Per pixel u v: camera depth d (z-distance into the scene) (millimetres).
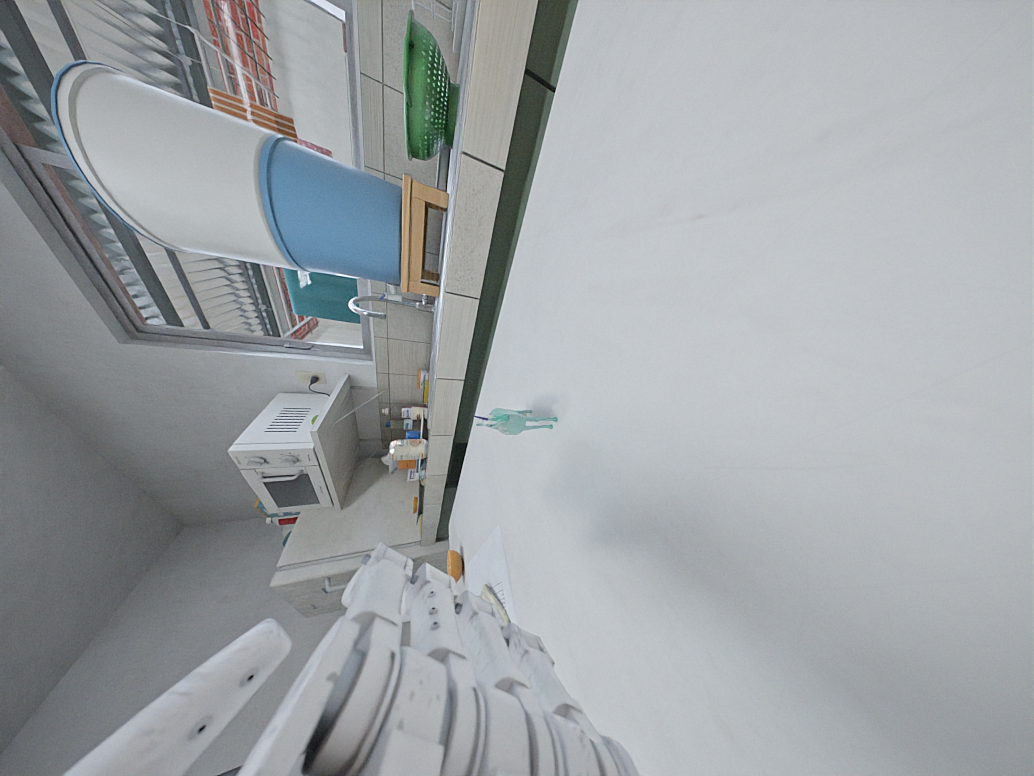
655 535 112
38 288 617
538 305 252
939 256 51
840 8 66
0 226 539
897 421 55
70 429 842
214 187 355
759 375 80
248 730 870
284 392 1014
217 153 345
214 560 1233
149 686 881
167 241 404
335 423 897
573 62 214
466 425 674
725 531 86
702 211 101
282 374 965
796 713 65
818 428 67
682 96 112
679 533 101
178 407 918
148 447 977
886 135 58
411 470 1149
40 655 783
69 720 779
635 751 111
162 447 996
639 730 110
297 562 876
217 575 1190
